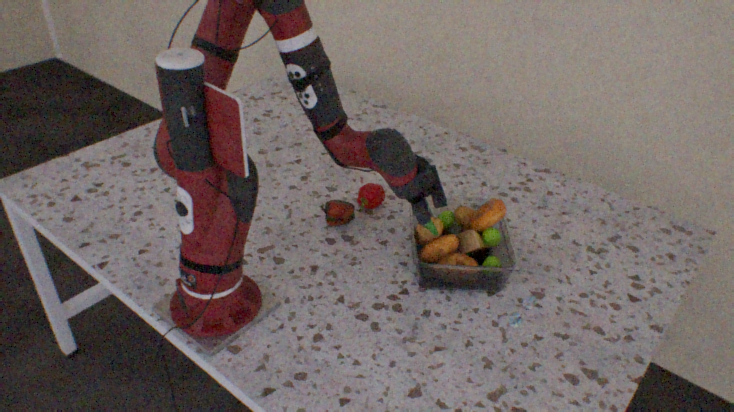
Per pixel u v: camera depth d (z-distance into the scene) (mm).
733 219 1870
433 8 2223
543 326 1375
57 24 4260
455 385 1223
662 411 2120
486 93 2241
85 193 1724
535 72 2076
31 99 3914
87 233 1573
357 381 1219
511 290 1472
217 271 1218
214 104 1029
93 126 3652
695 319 2105
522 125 2203
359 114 2243
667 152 1908
